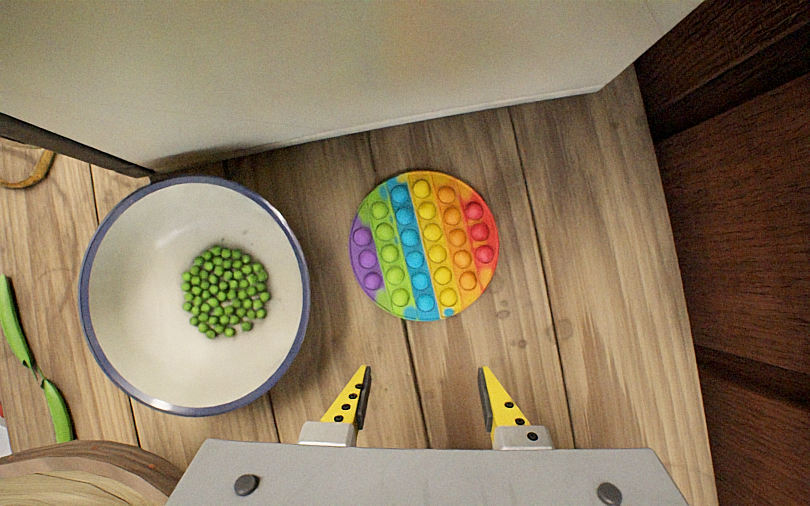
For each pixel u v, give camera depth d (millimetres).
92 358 313
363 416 146
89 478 225
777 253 245
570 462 105
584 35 213
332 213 319
